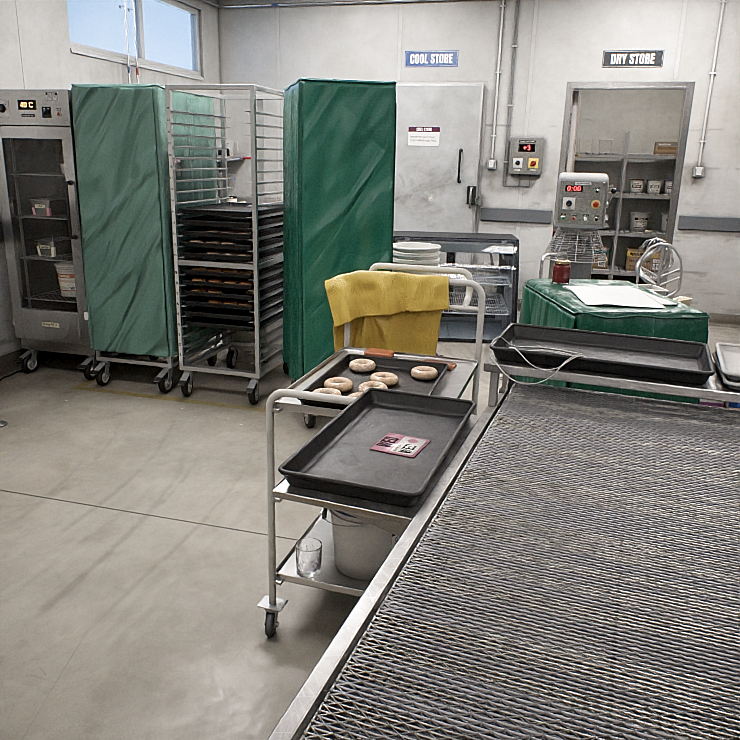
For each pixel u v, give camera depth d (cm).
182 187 425.5
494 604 92.5
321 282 366.7
